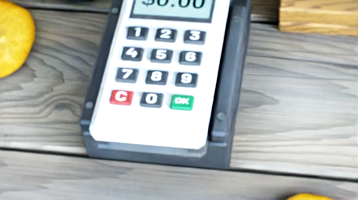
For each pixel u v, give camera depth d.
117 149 0.590
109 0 0.729
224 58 0.621
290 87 0.658
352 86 0.654
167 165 0.627
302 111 0.644
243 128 0.639
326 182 0.607
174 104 0.579
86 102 0.607
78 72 0.685
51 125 0.656
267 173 0.623
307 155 0.621
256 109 0.649
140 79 0.597
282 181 0.610
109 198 0.614
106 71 0.607
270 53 0.680
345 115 0.639
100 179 0.624
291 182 0.609
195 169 0.622
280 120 0.641
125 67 0.605
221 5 0.633
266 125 0.639
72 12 0.724
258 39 0.689
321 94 0.652
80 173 0.629
